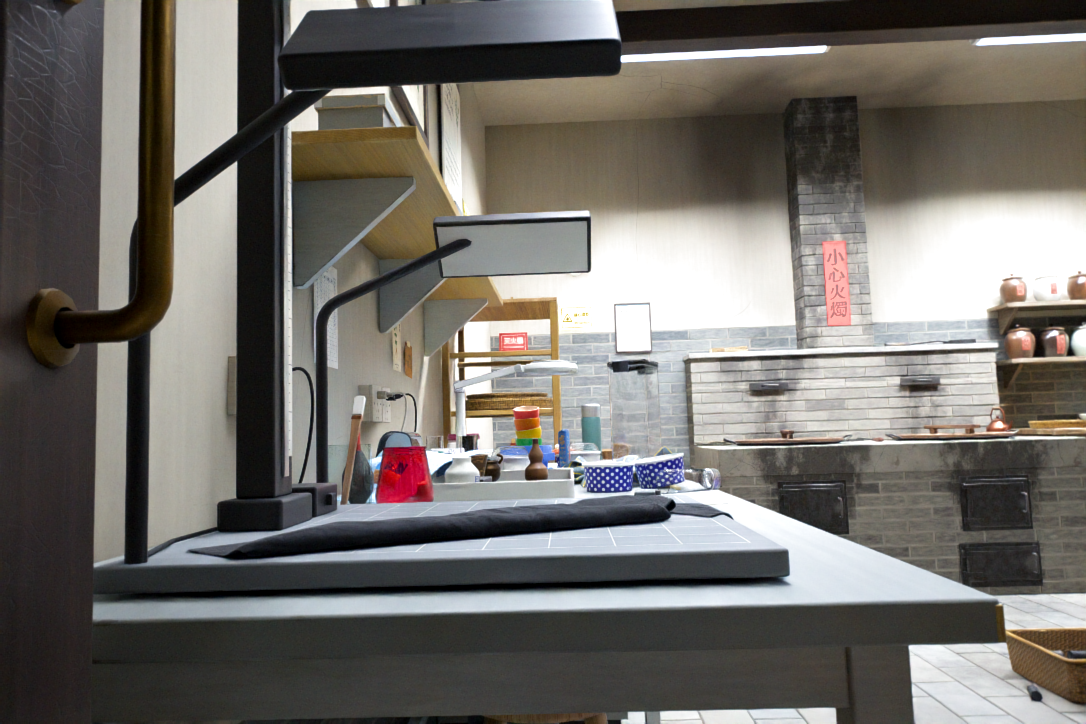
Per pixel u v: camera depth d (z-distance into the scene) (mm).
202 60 1032
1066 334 4609
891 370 4584
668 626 473
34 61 310
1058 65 4424
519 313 3124
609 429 4829
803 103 4744
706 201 4934
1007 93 4784
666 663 515
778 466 3835
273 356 767
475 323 4118
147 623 484
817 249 4663
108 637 484
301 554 575
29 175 305
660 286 4897
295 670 523
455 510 877
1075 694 2299
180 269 953
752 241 4901
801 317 4714
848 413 4570
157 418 887
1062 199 4857
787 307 4857
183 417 947
